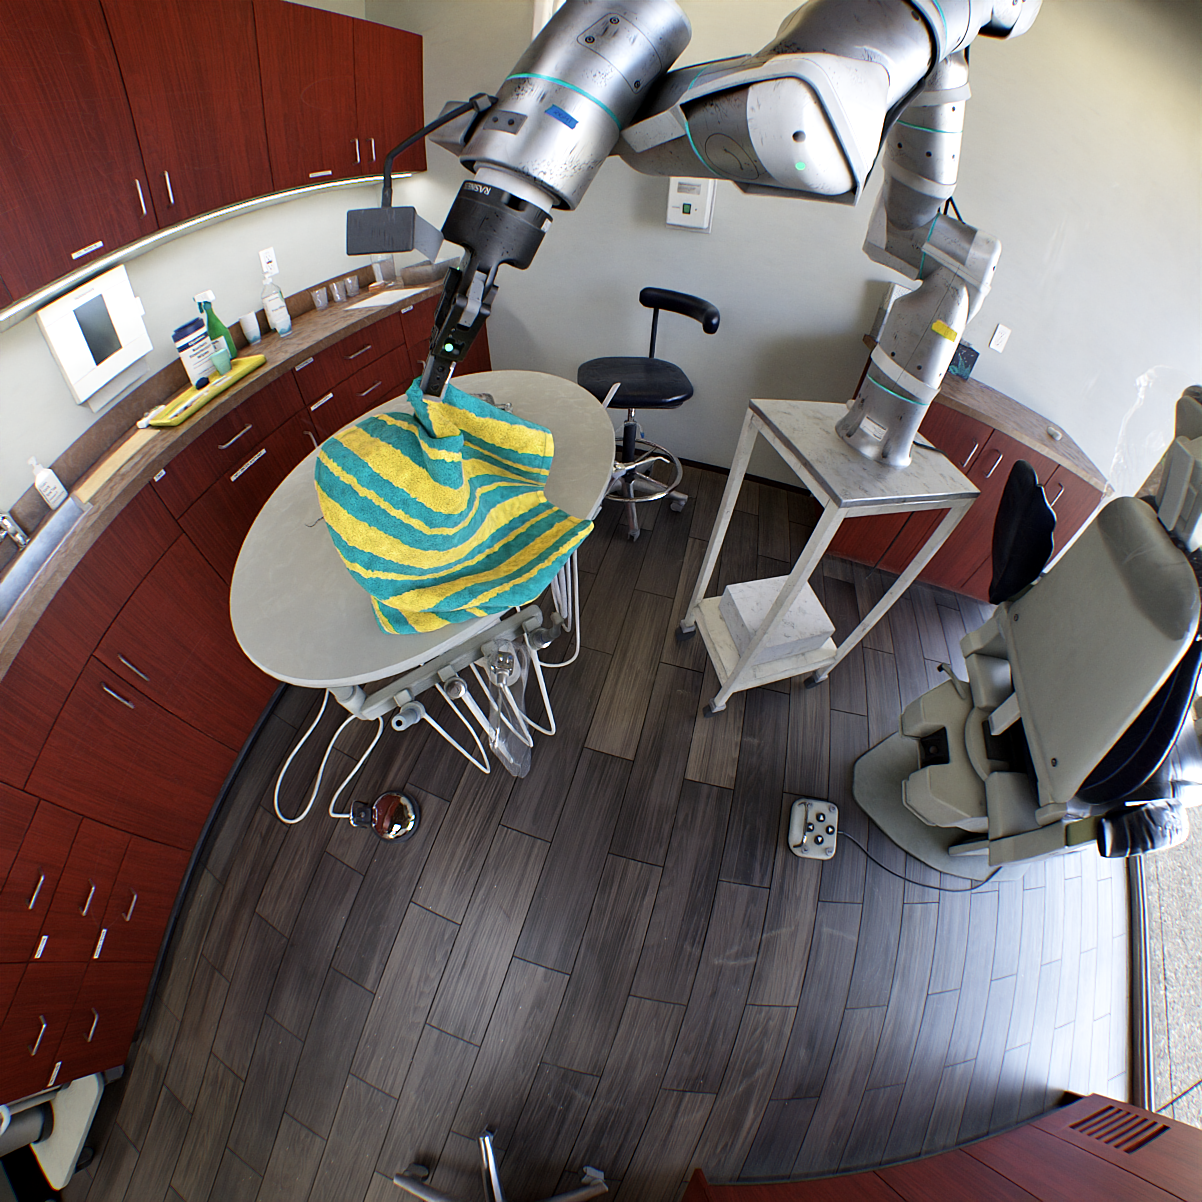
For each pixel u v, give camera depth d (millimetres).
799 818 956
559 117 151
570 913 816
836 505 534
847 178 150
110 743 430
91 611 400
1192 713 948
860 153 136
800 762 1089
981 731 709
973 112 429
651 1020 638
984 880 768
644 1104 469
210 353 737
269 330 1046
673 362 1619
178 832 594
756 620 1030
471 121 154
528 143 161
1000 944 613
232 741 839
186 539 647
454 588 364
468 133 172
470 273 218
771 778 1060
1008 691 740
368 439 297
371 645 355
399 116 794
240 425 725
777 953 742
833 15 69
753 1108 437
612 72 132
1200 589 166
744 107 126
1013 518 569
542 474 390
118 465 493
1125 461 990
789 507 1851
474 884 841
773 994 668
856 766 1062
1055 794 390
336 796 926
